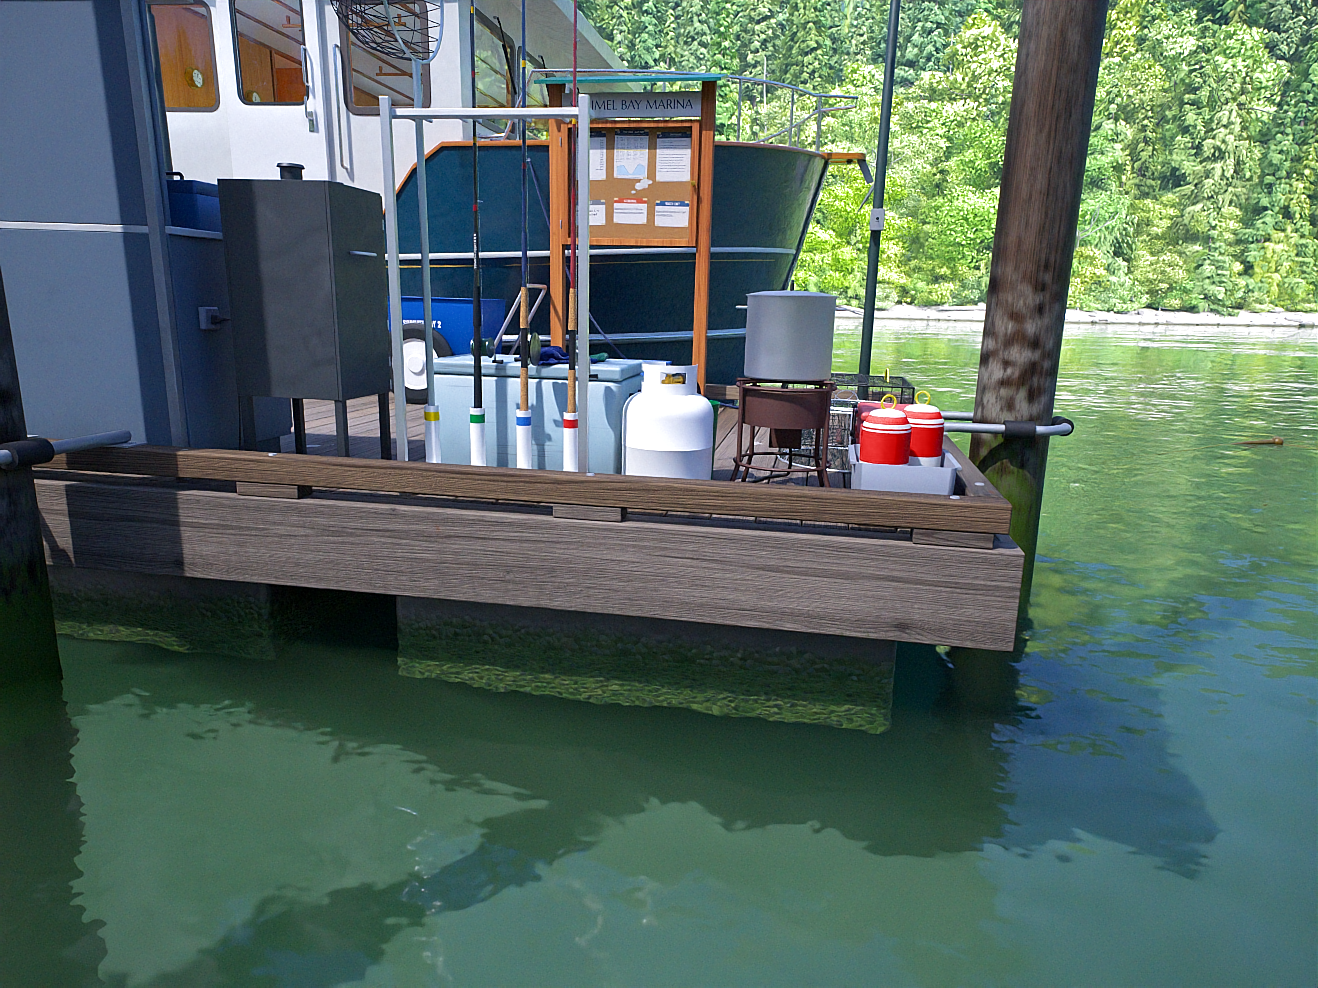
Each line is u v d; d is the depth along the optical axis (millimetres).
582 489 2652
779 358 2861
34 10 2839
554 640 3046
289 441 3938
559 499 2673
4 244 3041
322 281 2919
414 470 2743
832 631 2590
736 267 7219
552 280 5532
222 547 2922
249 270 2959
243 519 2884
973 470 2922
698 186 5245
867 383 4191
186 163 6610
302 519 2844
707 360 7699
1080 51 3437
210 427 3166
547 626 3040
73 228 2980
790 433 3225
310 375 3001
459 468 2732
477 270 2840
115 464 2940
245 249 2946
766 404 2906
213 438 3185
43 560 2802
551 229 5464
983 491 2591
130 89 2836
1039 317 3658
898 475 2630
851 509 2511
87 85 2860
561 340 5605
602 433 3075
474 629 3096
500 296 6447
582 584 2709
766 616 2619
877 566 2523
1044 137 3519
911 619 2538
